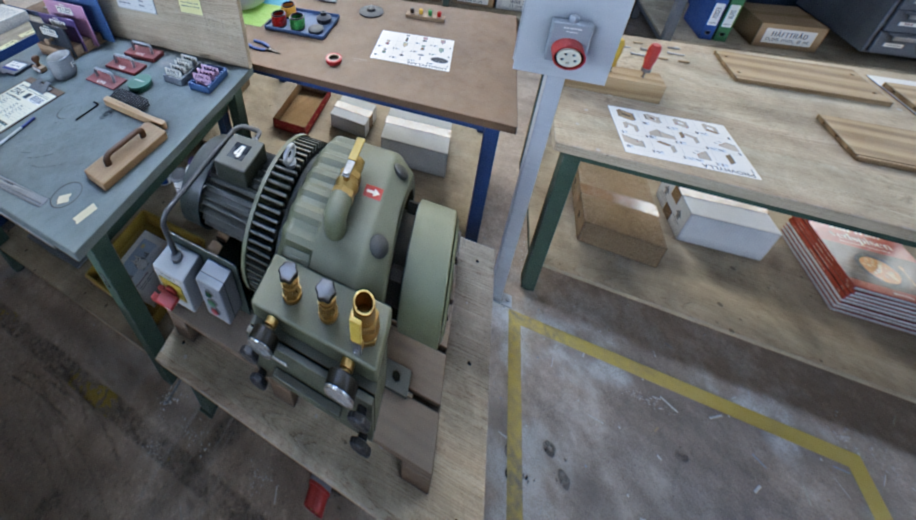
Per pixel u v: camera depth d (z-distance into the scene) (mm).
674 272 1318
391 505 792
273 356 705
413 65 1407
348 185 791
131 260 1479
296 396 931
